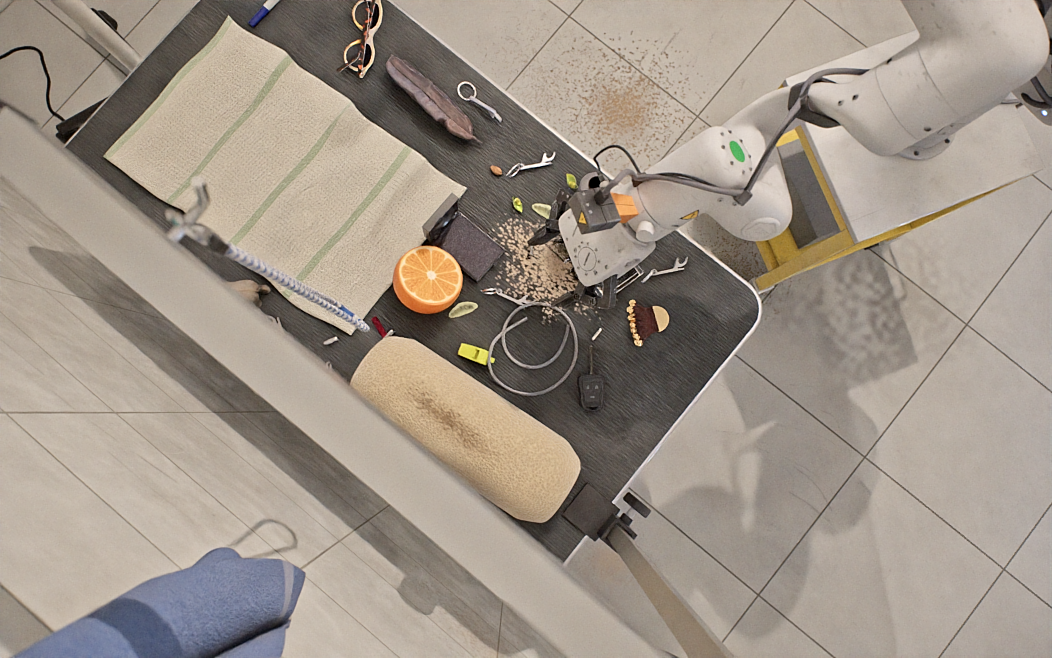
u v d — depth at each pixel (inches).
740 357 67.99
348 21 45.63
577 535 42.43
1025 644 65.38
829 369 67.89
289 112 44.86
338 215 44.21
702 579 65.93
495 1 71.53
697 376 43.39
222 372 58.28
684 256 44.14
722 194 30.06
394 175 44.42
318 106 44.87
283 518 39.85
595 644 11.06
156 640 16.68
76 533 24.72
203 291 11.60
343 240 44.02
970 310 68.48
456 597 50.31
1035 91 35.82
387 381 38.25
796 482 66.83
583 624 11.08
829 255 50.45
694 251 44.17
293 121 44.78
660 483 66.79
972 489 66.79
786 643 65.38
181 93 44.94
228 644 21.04
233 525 34.47
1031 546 66.27
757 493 66.72
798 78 47.27
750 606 65.70
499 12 71.42
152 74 45.25
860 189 46.52
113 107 45.03
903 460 67.05
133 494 30.09
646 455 42.91
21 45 71.00
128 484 30.53
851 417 67.44
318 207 44.19
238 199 44.30
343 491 52.99
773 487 66.77
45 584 21.31
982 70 25.14
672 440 67.19
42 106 70.37
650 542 66.25
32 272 45.78
